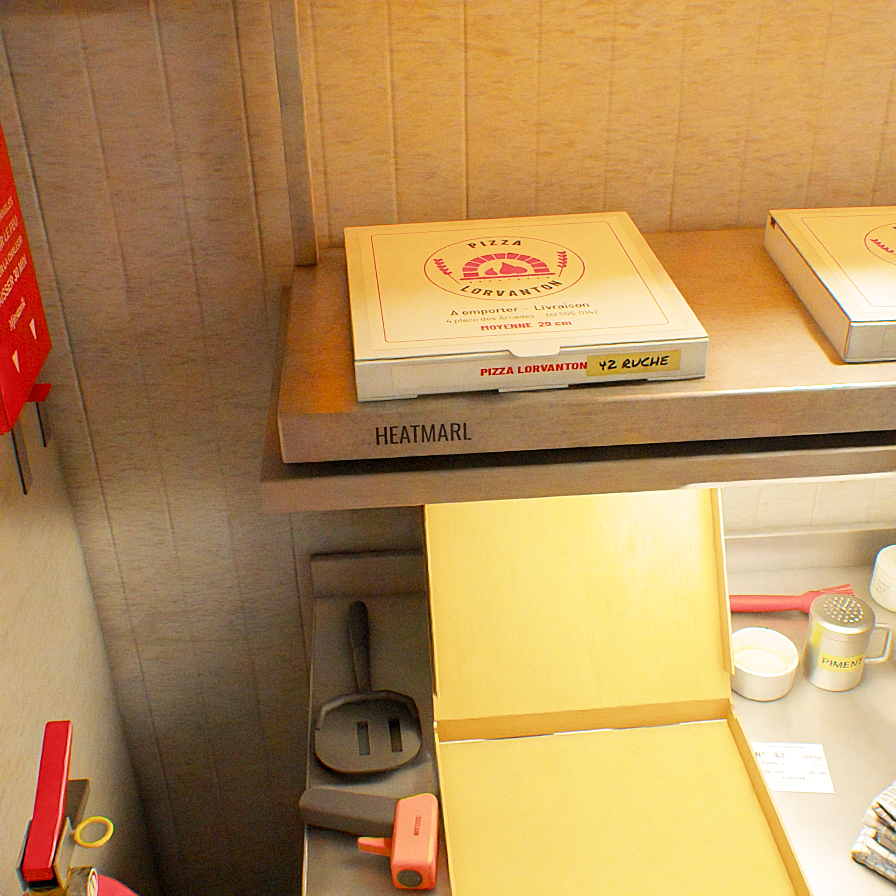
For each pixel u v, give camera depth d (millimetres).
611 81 1218
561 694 1297
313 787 1219
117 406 1381
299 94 1118
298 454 973
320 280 1183
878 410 992
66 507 1428
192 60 1175
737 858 1167
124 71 1176
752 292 1138
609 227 1181
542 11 1175
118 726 1626
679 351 974
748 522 1544
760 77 1227
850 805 1224
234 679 1627
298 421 956
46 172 1226
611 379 983
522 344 965
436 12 1168
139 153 1222
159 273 1295
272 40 1171
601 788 1247
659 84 1223
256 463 1438
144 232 1269
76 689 1428
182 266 1293
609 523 1309
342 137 1228
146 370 1359
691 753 1286
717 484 1015
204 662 1606
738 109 1243
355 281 1080
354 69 1192
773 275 1171
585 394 973
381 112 1217
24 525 1262
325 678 1403
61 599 1385
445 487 996
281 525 1492
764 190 1295
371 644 1453
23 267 1138
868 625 1323
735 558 1547
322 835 1205
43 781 979
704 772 1263
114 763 1593
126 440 1407
